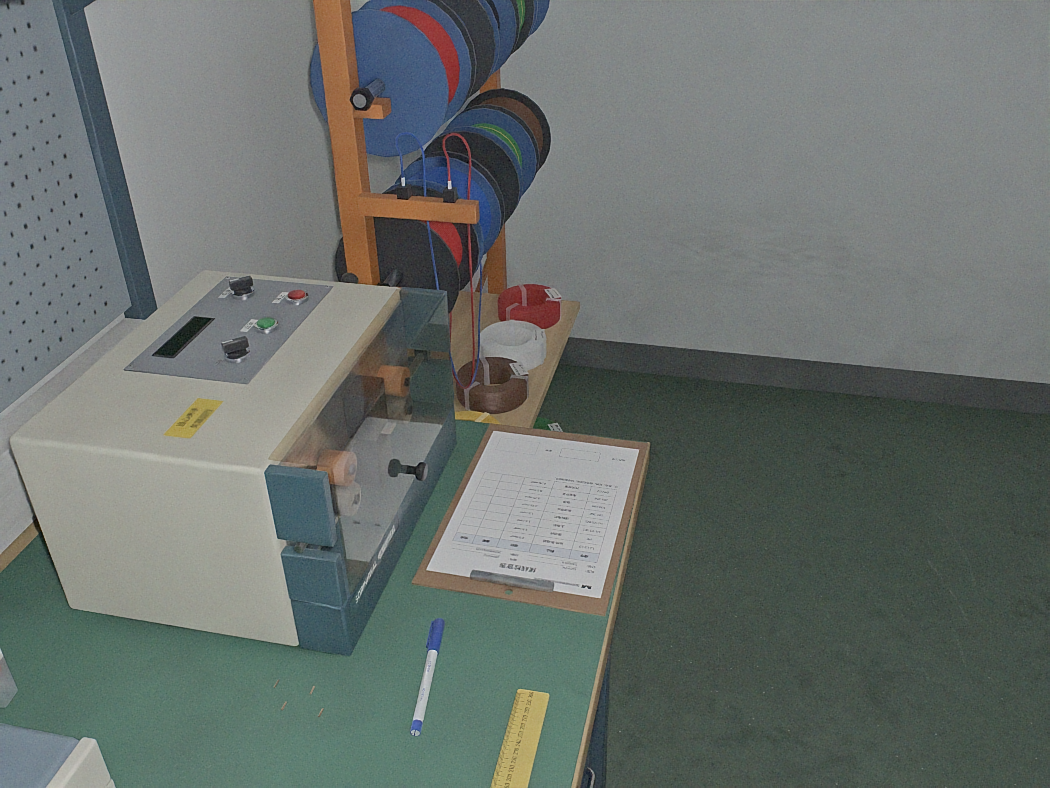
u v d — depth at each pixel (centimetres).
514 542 121.1
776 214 272.4
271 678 104.1
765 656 210.0
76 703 101.7
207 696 102.2
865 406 290.4
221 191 164.6
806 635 214.9
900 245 269.2
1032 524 244.6
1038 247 261.2
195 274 159.5
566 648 106.9
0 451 113.8
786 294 284.2
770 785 183.6
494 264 236.9
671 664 208.6
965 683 203.0
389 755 95.7
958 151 252.9
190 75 152.0
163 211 148.9
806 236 273.8
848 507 251.3
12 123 113.8
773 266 280.6
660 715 197.5
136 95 139.4
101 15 130.2
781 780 184.4
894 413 287.0
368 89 136.7
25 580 117.3
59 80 120.6
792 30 246.5
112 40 133.0
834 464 266.7
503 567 117.4
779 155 263.6
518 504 127.3
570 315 230.9
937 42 240.6
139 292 139.4
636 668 207.8
